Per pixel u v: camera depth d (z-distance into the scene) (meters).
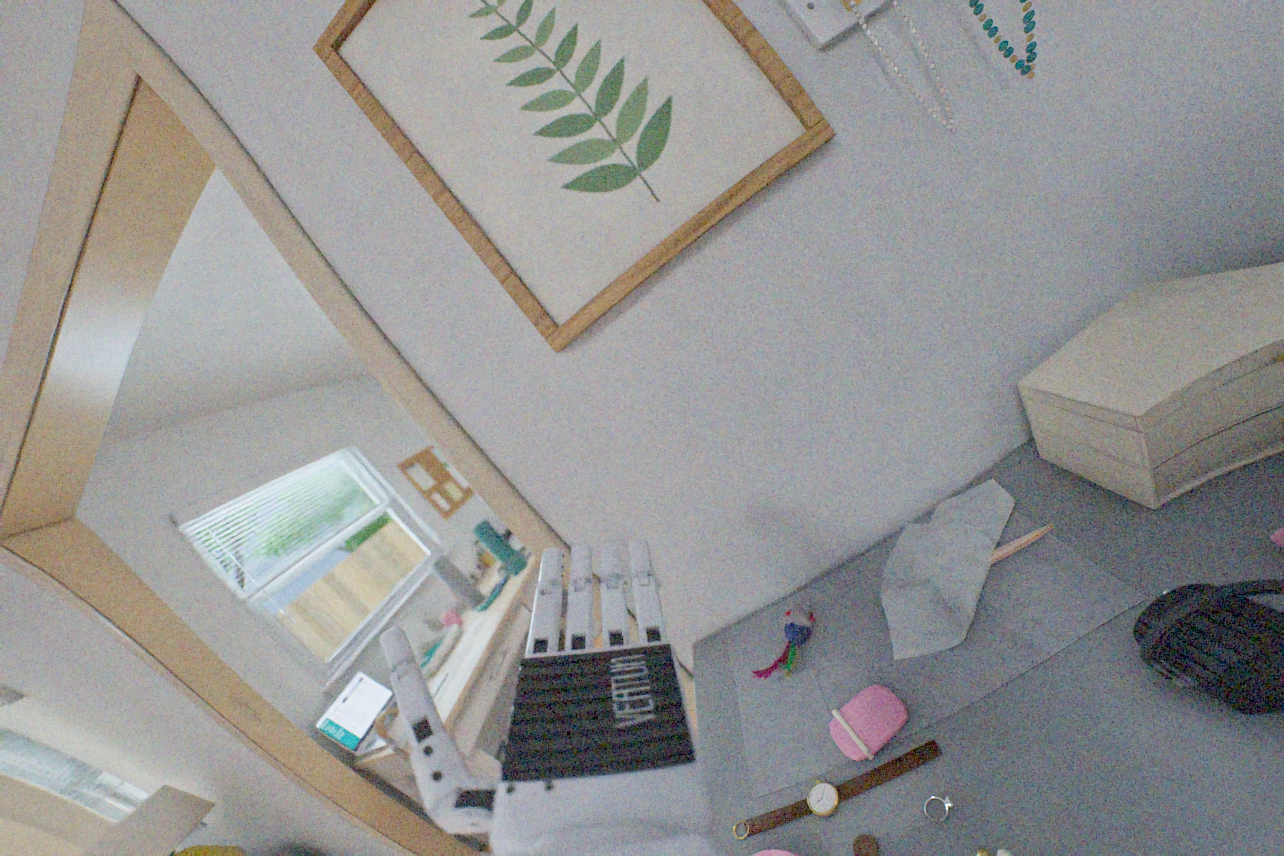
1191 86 0.314
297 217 0.455
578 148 0.400
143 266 0.574
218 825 1.423
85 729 1.185
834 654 0.429
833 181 0.398
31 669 1.042
